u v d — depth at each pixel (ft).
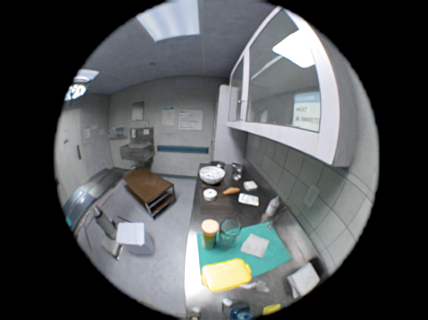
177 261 2.377
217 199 2.384
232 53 2.962
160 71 4.390
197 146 7.629
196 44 2.352
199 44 2.370
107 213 2.939
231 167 4.282
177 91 6.043
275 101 0.950
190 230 1.496
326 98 0.298
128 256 1.576
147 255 2.140
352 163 0.415
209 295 0.390
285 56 0.532
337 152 0.315
